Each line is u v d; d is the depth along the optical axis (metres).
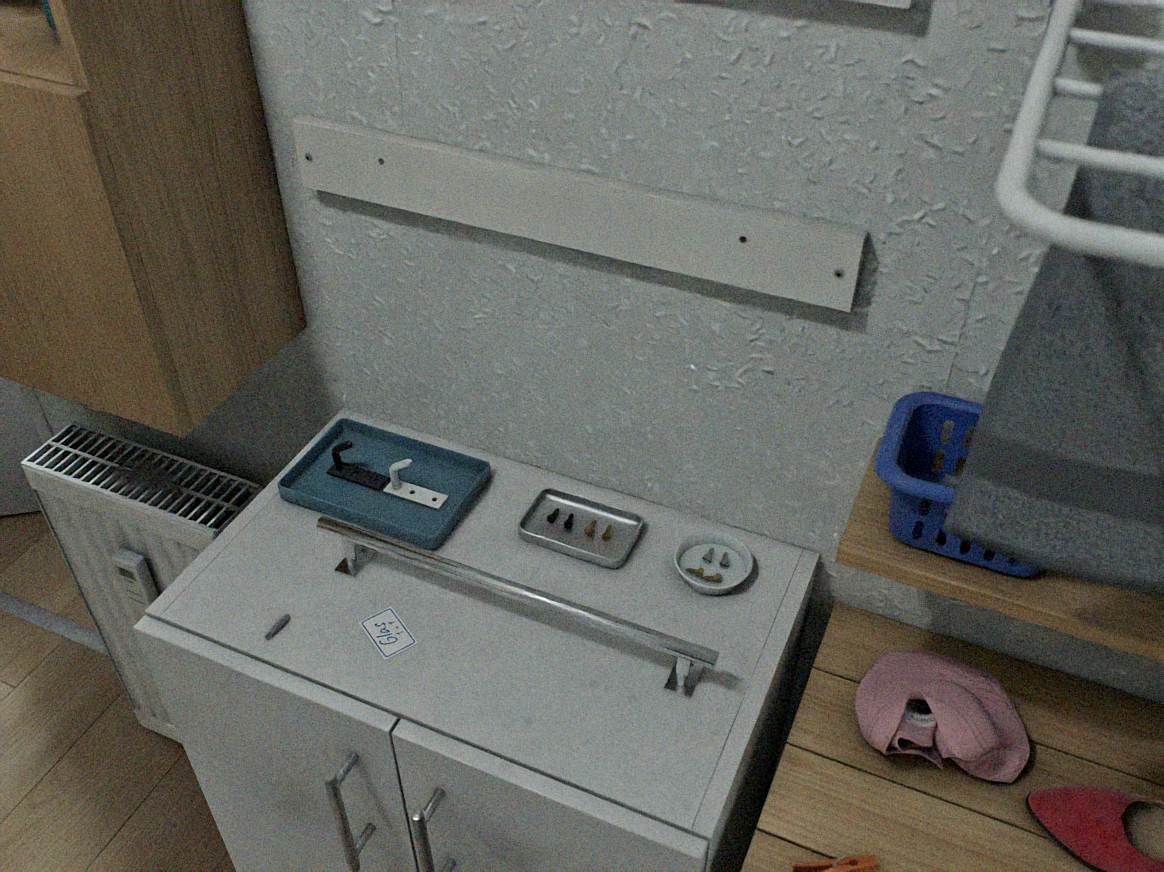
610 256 0.983
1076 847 0.921
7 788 1.878
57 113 0.880
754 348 1.001
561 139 0.951
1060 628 0.845
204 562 1.114
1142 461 0.593
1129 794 0.947
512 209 0.997
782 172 0.883
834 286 0.905
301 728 1.031
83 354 1.079
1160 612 0.839
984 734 0.953
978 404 0.900
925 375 0.942
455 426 1.243
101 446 1.477
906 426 0.884
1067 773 0.992
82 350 1.075
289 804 1.158
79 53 0.853
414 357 1.201
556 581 1.092
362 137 1.019
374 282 1.156
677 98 0.882
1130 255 0.402
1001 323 0.883
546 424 1.178
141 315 0.999
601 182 0.945
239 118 1.044
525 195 0.981
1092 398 0.578
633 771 0.927
